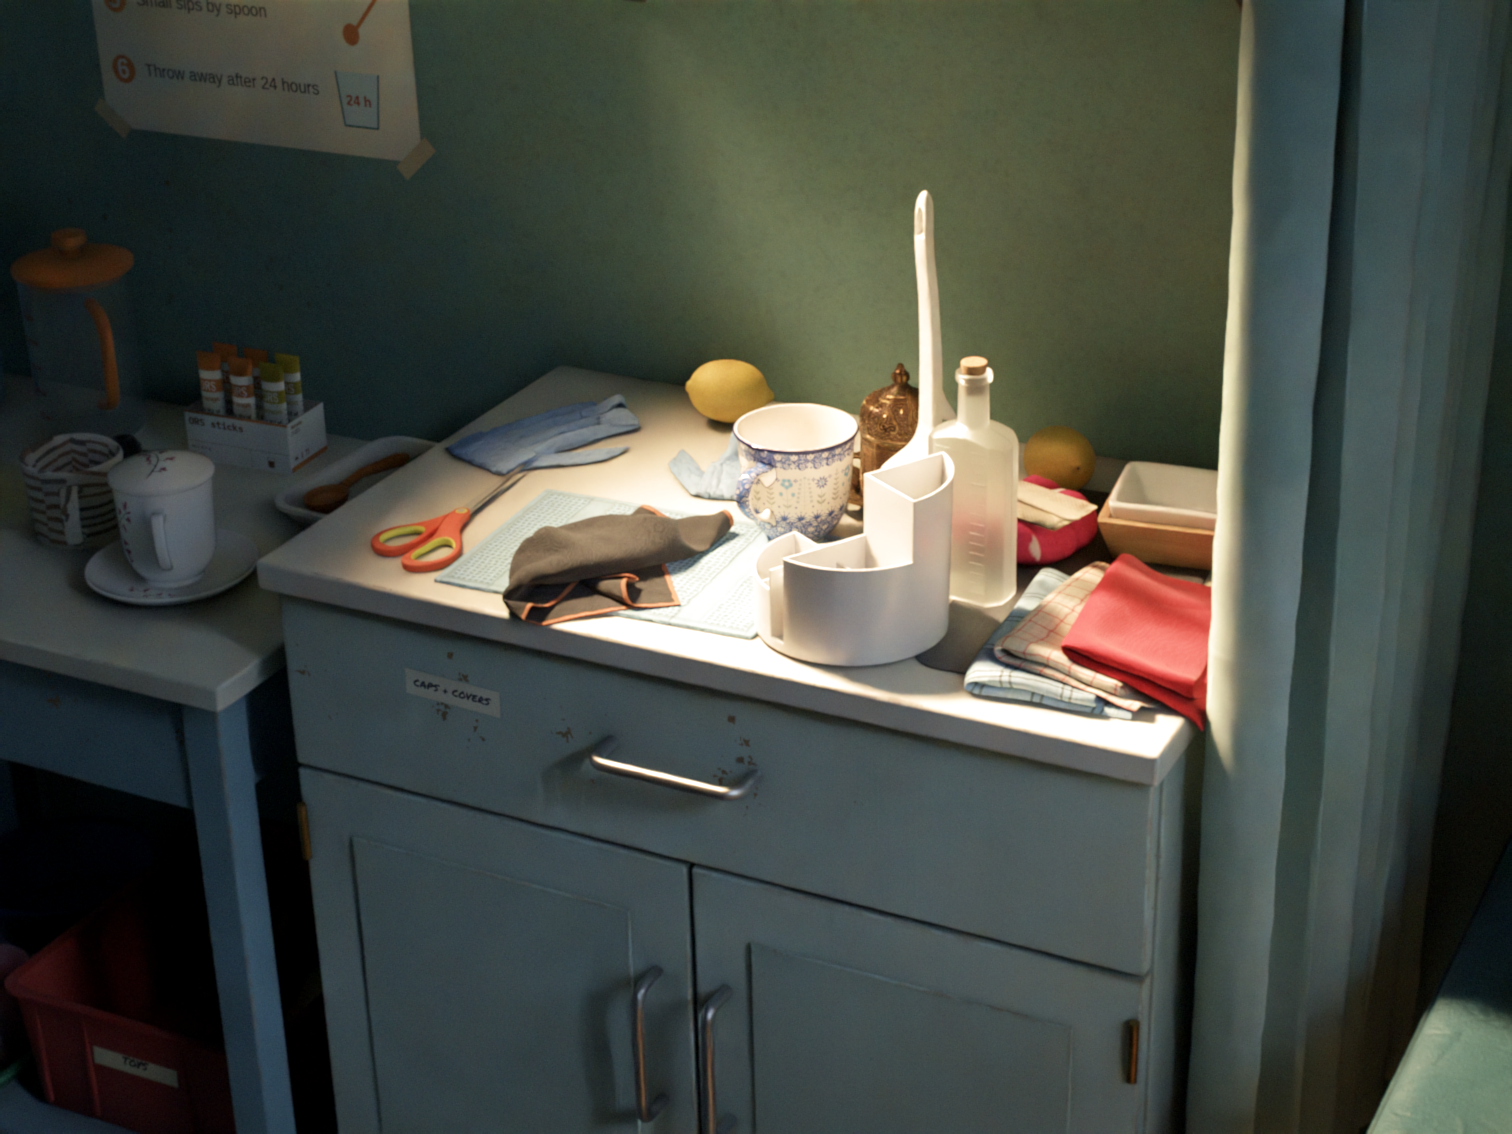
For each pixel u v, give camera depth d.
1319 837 1.799
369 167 2.425
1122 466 2.169
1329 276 1.651
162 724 2.170
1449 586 1.957
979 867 1.857
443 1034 2.172
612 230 2.330
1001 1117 1.934
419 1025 2.181
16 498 2.437
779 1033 2.001
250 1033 2.263
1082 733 1.767
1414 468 1.789
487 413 2.306
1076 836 1.809
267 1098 2.293
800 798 1.906
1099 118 2.078
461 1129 2.208
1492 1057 1.683
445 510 2.121
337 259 2.485
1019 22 2.077
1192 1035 1.908
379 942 2.164
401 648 2.028
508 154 2.349
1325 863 1.851
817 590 1.836
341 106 2.411
